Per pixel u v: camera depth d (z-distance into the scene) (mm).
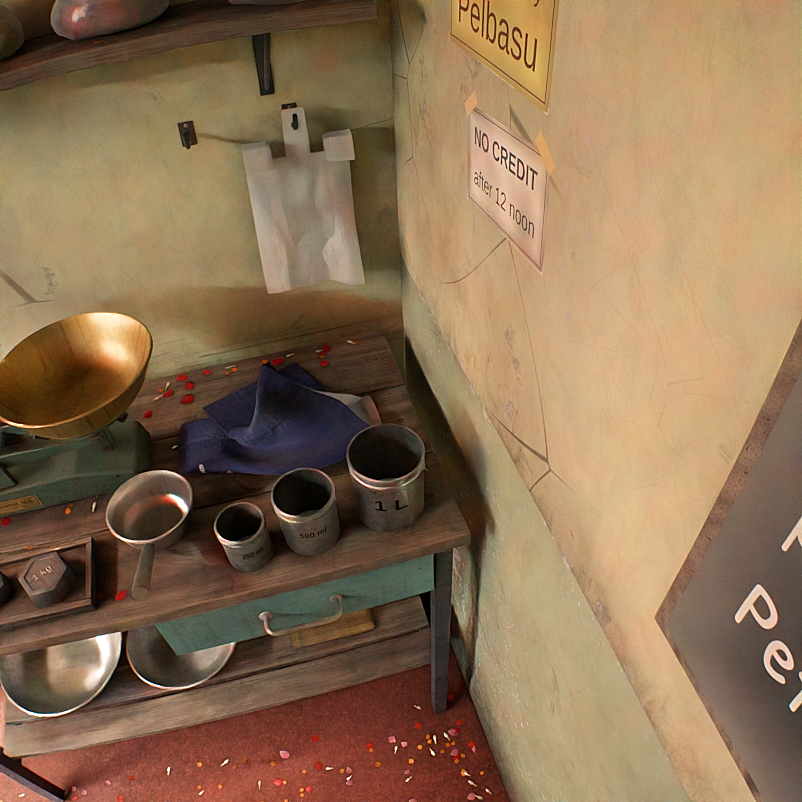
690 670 474
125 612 855
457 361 991
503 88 599
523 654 992
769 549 358
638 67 391
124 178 954
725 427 400
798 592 338
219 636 961
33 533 952
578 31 445
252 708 1280
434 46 753
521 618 960
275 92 937
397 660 1354
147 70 854
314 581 907
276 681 1323
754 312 350
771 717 378
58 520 971
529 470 786
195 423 1100
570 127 498
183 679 1316
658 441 485
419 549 928
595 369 561
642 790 636
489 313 799
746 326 359
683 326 421
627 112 418
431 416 1261
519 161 605
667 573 511
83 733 1228
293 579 893
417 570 989
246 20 669
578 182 510
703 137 352
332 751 1449
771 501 349
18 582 875
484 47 612
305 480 927
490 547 1047
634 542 558
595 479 610
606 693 689
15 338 1076
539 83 525
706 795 502
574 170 511
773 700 374
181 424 1118
